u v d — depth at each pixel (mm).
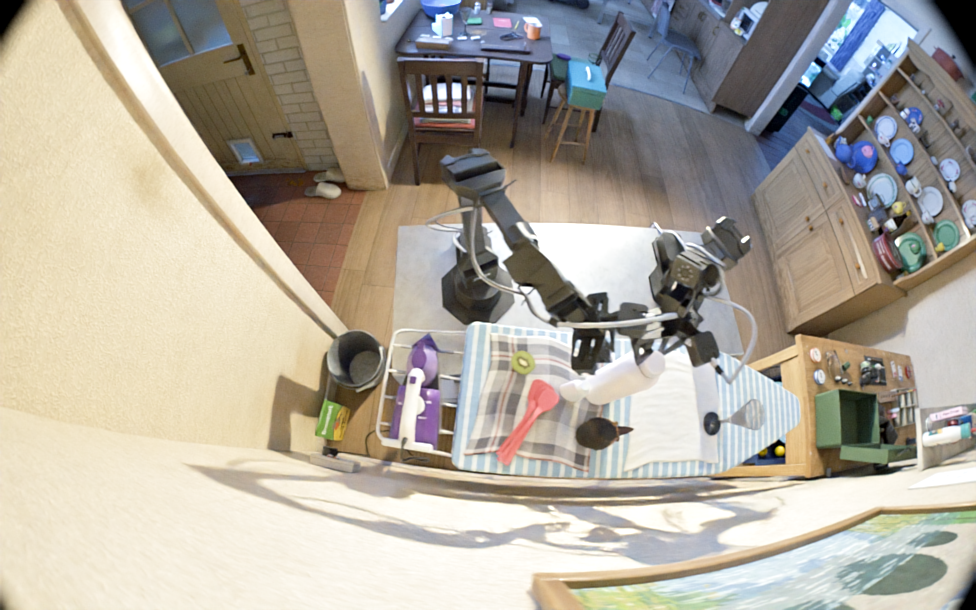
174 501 258
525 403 847
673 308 496
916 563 90
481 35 1677
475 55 1585
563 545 411
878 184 1251
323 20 1024
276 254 1013
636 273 1076
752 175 2464
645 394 864
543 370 877
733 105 2556
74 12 146
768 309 1982
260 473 590
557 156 2301
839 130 1531
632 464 800
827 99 3346
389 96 1821
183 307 641
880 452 586
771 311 1978
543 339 904
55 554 72
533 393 847
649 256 1102
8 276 196
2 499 67
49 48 141
